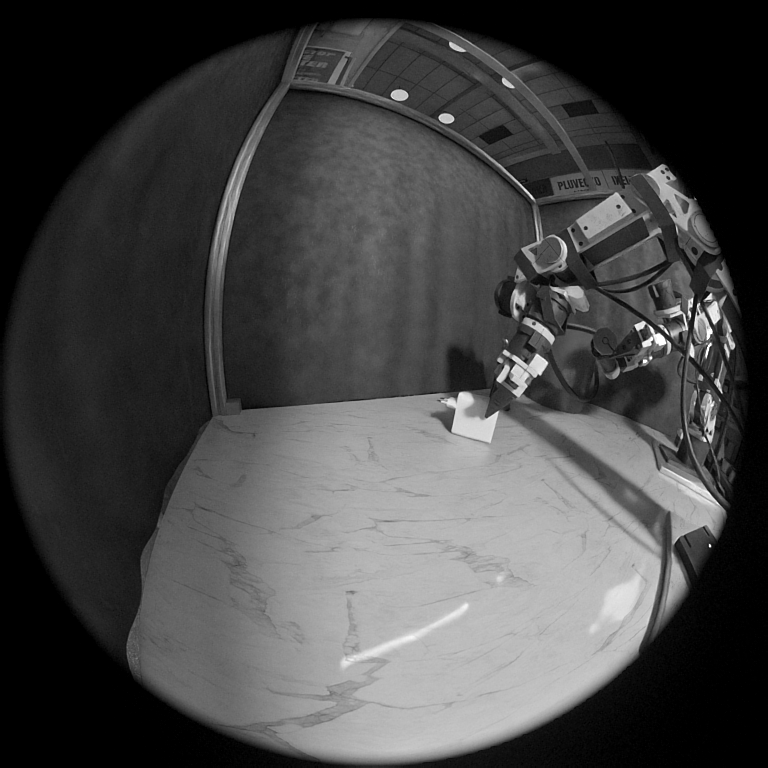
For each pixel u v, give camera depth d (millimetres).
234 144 162
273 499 186
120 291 79
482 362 686
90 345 53
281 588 98
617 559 65
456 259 525
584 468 223
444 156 400
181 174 90
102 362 69
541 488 201
